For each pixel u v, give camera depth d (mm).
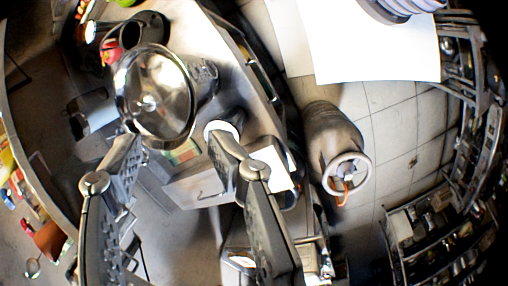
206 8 411
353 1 201
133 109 254
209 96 308
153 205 640
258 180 52
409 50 202
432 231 715
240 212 1112
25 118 181
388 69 269
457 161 505
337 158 522
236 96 401
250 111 415
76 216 241
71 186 252
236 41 810
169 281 520
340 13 238
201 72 240
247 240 862
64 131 354
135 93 230
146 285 244
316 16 265
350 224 1753
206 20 298
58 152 319
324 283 946
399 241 955
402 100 804
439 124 687
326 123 666
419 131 848
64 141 350
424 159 944
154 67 201
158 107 236
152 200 645
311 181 1303
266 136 435
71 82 386
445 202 693
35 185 117
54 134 310
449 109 539
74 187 261
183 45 346
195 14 291
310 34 299
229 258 886
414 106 770
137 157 65
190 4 274
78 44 318
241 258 816
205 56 355
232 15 854
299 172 788
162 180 695
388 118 937
